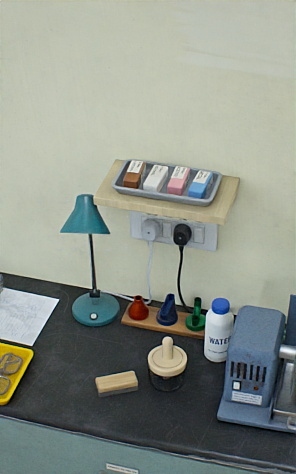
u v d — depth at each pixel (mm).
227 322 1928
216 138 1845
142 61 1783
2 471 2050
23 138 1978
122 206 1824
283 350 1827
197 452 1796
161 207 1800
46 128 1945
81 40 1790
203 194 1802
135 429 1839
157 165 1866
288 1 1621
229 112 1800
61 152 1973
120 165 1922
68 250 2140
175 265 2079
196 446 1802
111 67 1810
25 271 2221
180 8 1690
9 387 1926
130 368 1980
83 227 1827
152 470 1887
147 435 1826
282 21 1650
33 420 1874
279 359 1900
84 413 1874
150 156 1916
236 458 1780
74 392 1922
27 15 1787
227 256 2022
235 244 1996
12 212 2116
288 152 1818
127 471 1910
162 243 2050
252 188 1895
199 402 1899
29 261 2197
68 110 1901
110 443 1869
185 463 1842
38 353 2017
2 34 1829
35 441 1938
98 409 1883
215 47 1721
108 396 1913
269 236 1957
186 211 1789
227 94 1777
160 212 1807
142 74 1801
